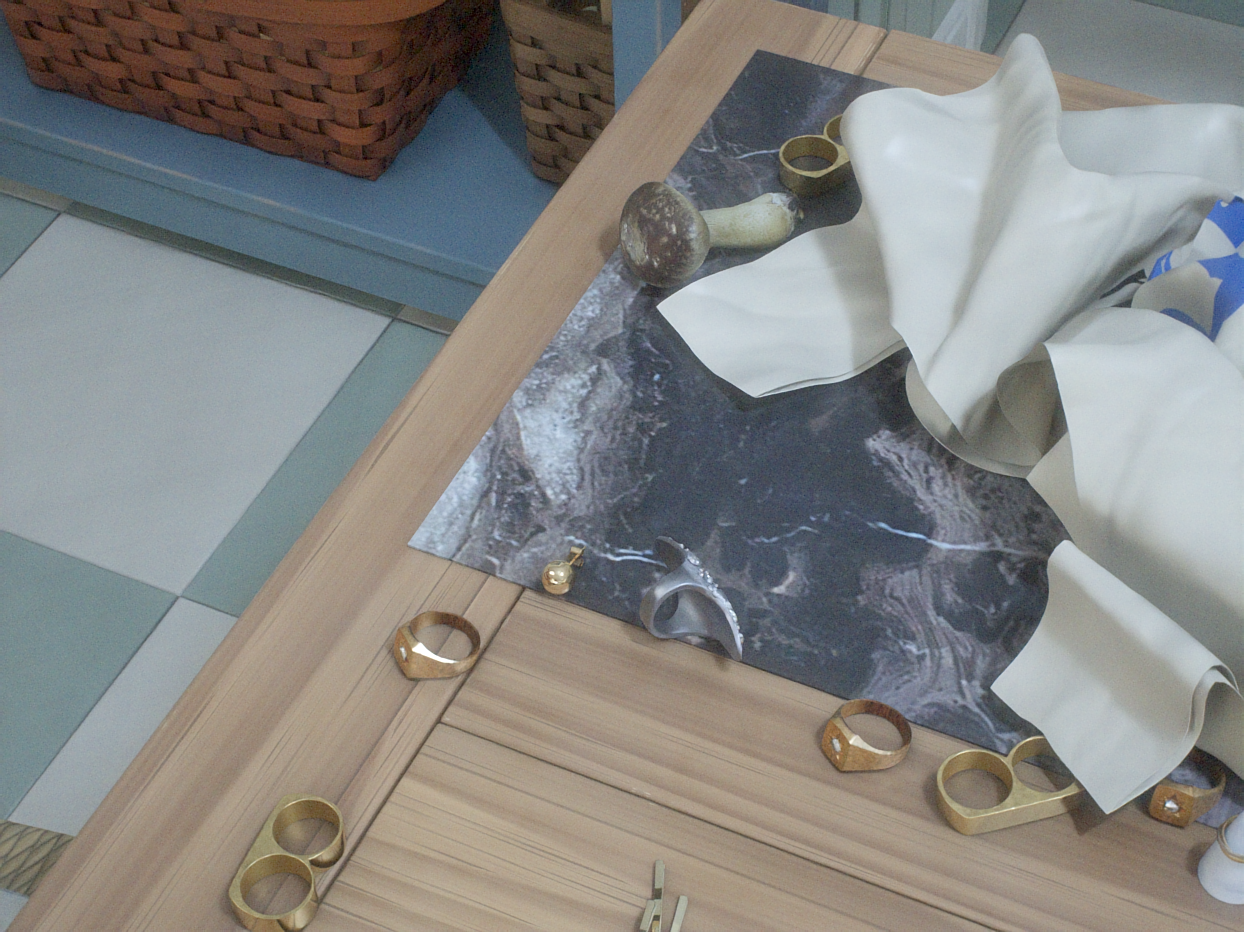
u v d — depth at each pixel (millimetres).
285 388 1825
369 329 1866
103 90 1862
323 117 1772
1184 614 648
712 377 754
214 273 1914
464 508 720
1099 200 697
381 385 1825
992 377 708
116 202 1892
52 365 1849
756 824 642
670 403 747
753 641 683
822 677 674
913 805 645
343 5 1671
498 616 693
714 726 664
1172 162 754
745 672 677
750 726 664
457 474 729
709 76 857
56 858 1003
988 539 706
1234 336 656
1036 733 659
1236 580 622
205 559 1713
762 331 763
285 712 672
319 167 1826
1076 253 700
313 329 1868
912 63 859
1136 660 625
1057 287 703
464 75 1886
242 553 1715
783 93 848
